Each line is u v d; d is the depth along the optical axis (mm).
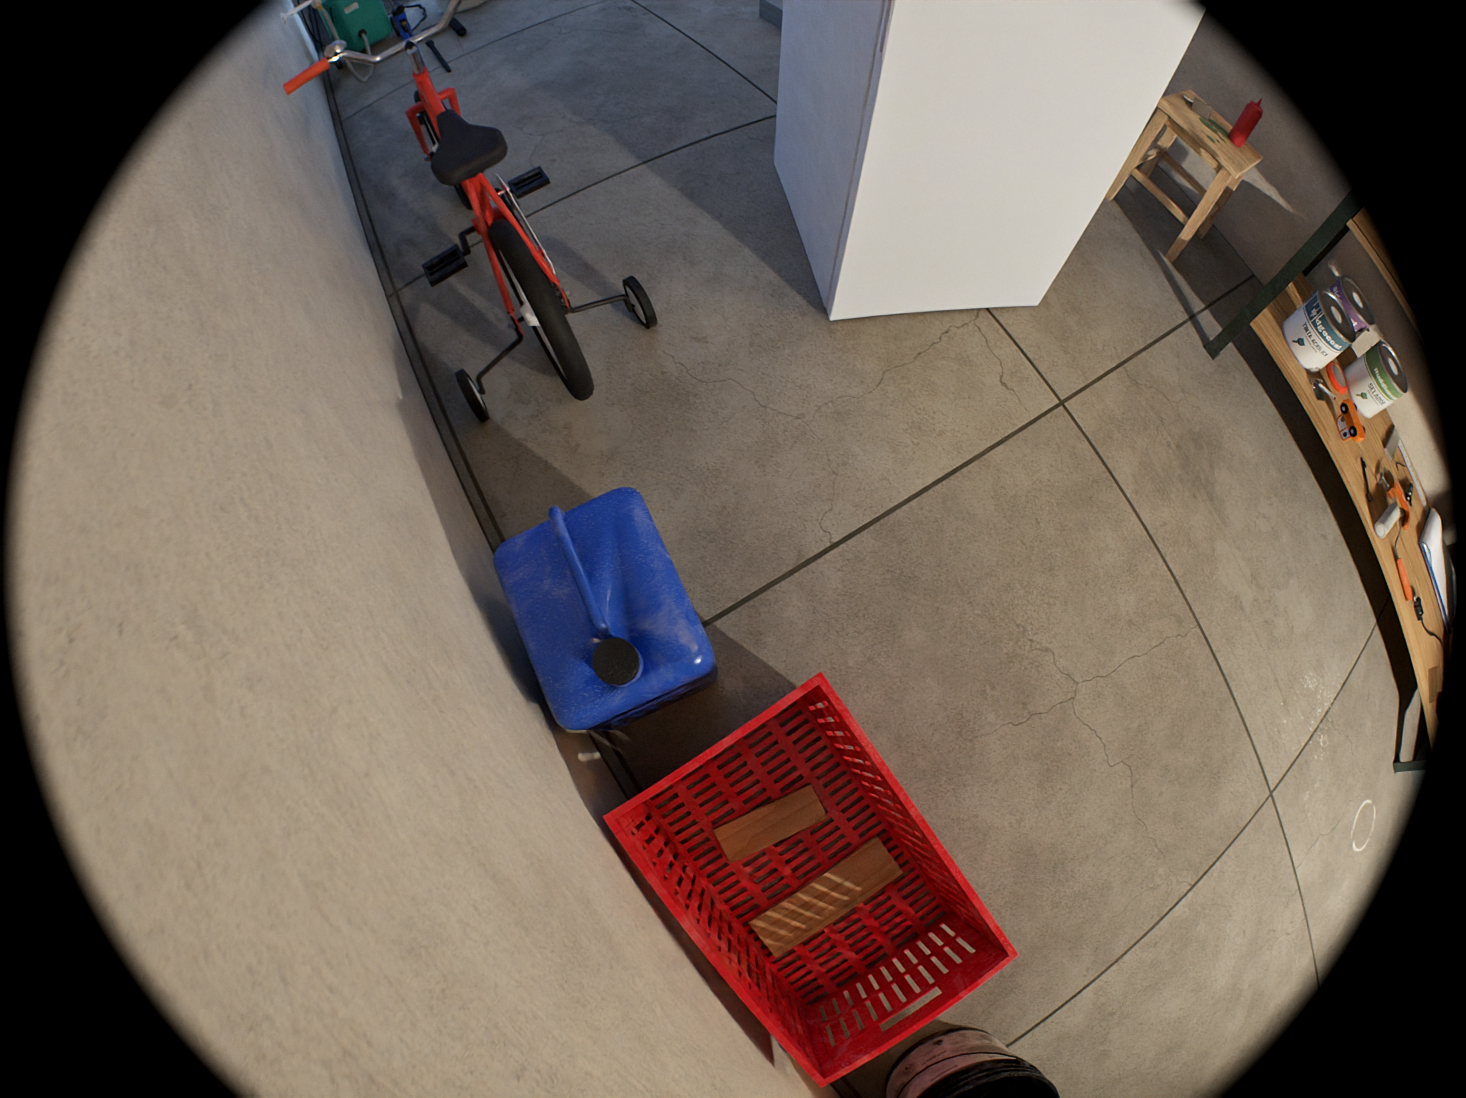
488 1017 320
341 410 723
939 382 1361
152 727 197
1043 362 1379
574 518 928
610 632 875
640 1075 434
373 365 1006
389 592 615
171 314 339
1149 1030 981
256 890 211
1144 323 1419
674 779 874
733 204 1489
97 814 135
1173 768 1148
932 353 1379
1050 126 824
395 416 1010
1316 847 1061
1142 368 1383
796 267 1436
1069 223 1092
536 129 1591
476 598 960
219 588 311
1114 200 1539
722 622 1240
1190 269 1482
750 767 1166
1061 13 577
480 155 865
